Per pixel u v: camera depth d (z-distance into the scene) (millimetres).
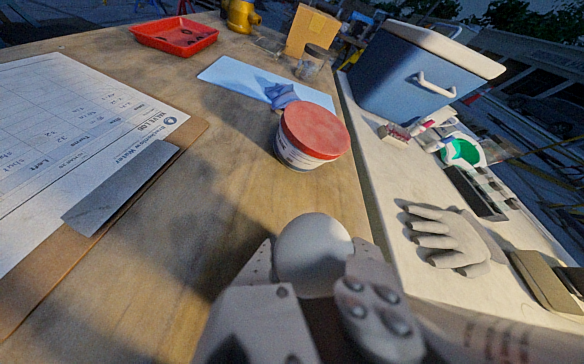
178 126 196
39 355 73
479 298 217
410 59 398
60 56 215
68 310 86
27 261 91
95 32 290
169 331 93
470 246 246
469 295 216
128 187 129
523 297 238
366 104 534
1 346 71
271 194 176
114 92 201
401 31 456
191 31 414
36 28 722
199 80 282
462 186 385
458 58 362
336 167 236
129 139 165
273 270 130
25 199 109
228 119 236
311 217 93
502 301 224
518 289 246
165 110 207
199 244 127
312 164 180
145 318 93
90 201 118
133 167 143
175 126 194
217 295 110
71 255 99
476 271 224
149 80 243
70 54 230
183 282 109
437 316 57
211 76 297
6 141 128
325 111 210
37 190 114
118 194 124
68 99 174
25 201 108
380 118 547
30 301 82
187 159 174
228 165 184
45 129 145
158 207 135
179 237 126
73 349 78
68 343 79
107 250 108
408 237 254
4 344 72
